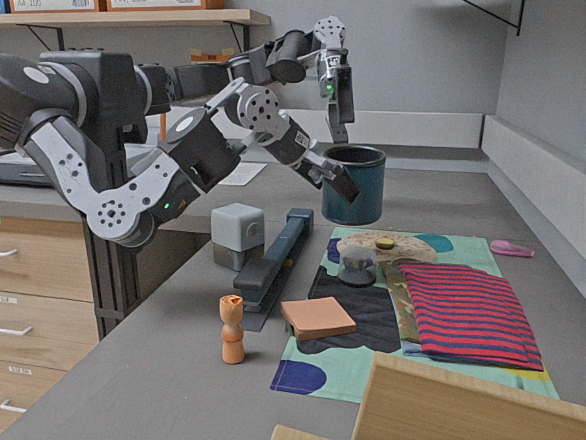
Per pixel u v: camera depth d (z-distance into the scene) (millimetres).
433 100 1446
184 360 539
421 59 1418
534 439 211
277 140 620
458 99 1429
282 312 633
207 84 932
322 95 831
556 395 483
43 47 1680
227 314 511
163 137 1434
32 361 1345
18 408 1376
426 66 1421
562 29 883
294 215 913
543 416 206
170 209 580
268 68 903
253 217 751
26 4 1447
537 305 665
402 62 1432
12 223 1206
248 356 547
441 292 664
